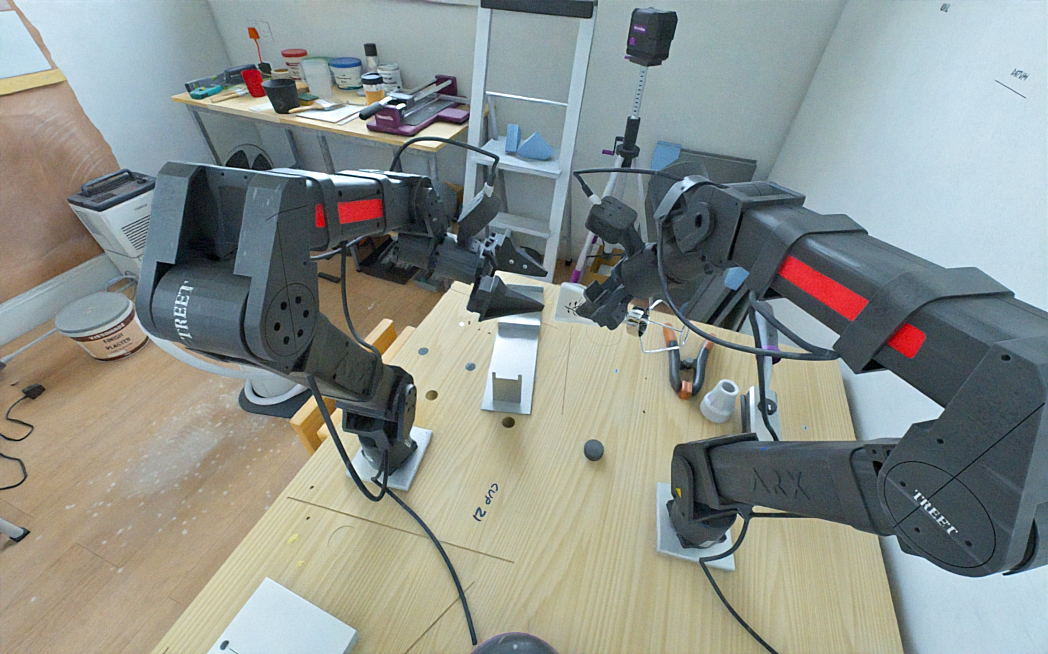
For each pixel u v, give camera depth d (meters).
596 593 0.472
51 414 1.582
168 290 0.254
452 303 0.821
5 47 1.613
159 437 1.527
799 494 0.313
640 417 0.643
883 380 0.636
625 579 0.483
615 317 0.497
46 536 1.277
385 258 2.342
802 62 1.511
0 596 1.163
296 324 0.280
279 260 0.255
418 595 0.465
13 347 1.813
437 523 0.521
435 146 1.590
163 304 0.253
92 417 1.578
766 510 0.545
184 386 1.694
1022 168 0.491
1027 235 0.460
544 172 1.633
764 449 0.352
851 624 0.458
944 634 0.425
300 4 2.043
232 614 0.447
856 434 0.665
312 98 1.858
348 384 0.390
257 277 0.248
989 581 0.396
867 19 1.138
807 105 1.492
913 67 0.814
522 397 0.658
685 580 0.484
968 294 0.215
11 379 1.692
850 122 1.052
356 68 2.000
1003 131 0.537
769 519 0.537
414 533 0.513
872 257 0.256
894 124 0.825
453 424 0.624
